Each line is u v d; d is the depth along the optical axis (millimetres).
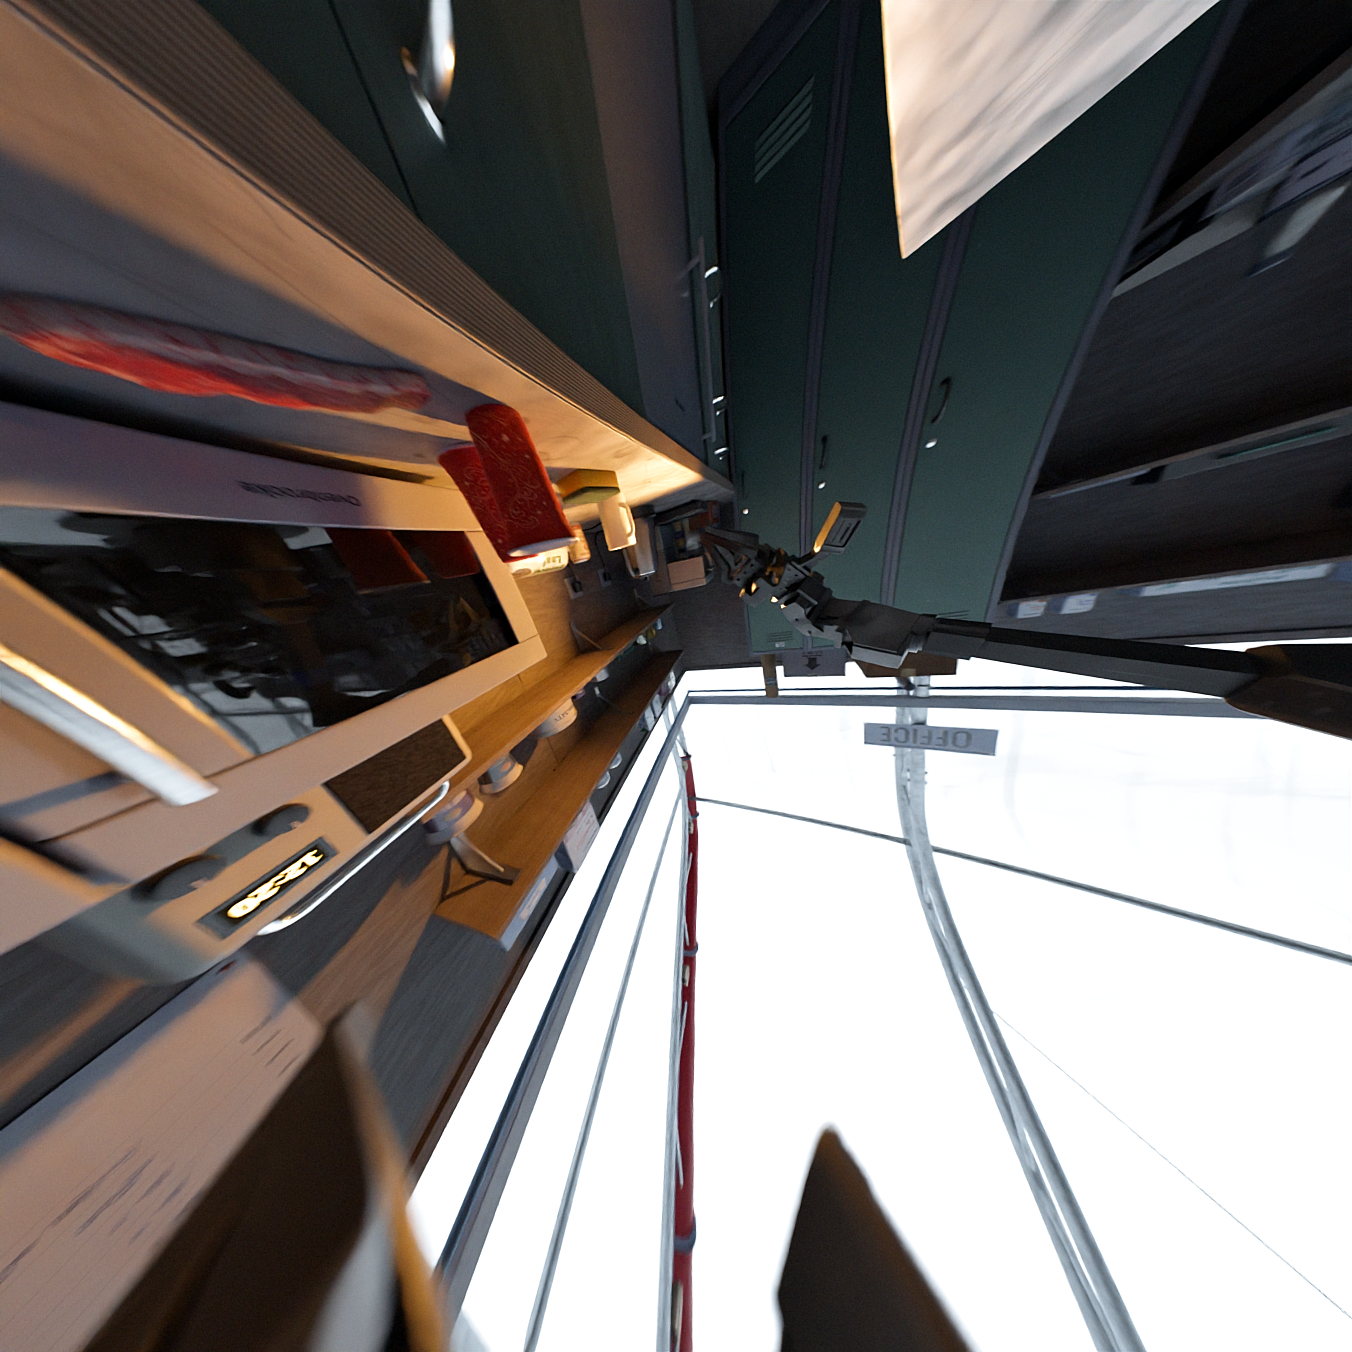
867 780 2748
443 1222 1177
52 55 125
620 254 496
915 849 2660
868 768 2700
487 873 743
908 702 2039
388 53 226
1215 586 1346
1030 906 2494
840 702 2188
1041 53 293
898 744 2167
